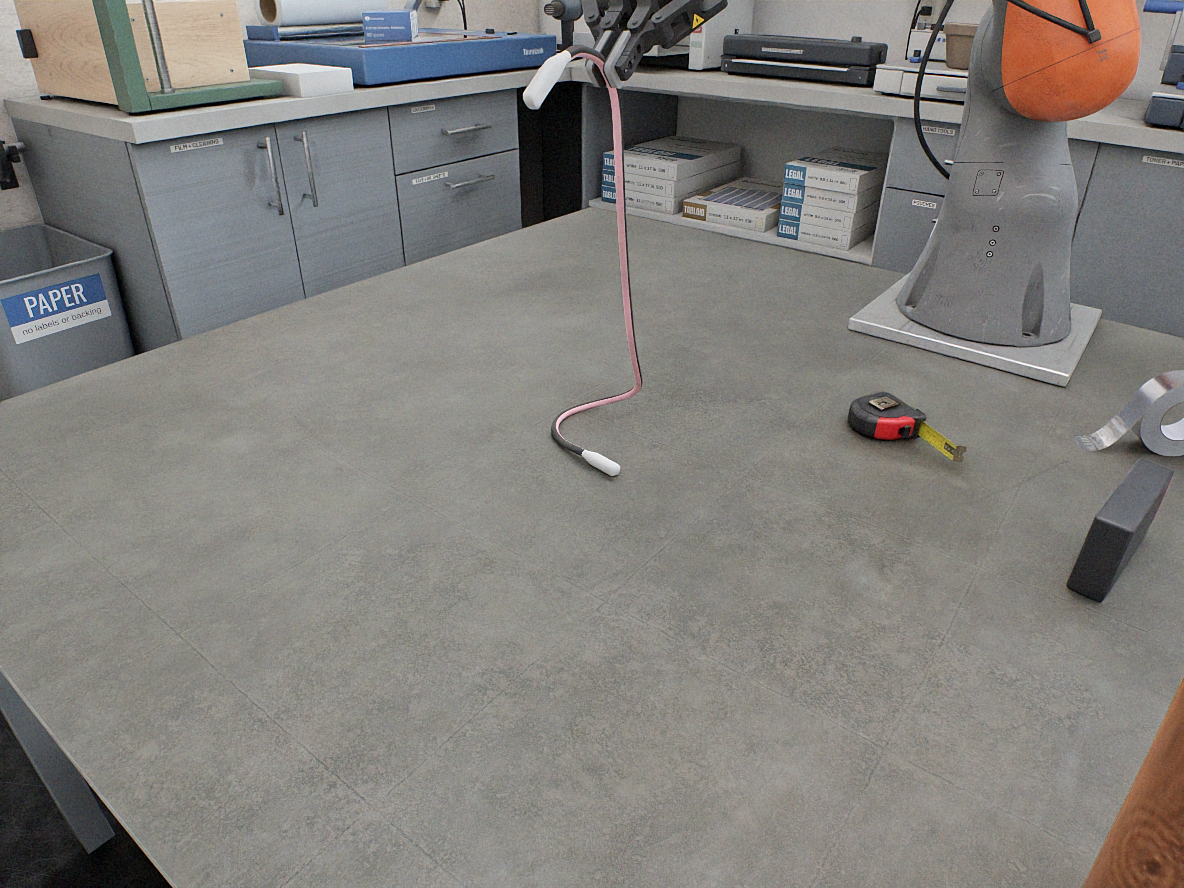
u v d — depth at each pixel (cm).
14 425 84.7
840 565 66.5
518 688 54.5
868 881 42.8
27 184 184.8
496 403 90.6
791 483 77.2
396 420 86.9
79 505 72.1
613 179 253.5
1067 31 83.2
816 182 213.6
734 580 64.7
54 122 162.7
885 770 49.1
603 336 107.8
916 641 58.9
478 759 49.5
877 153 233.5
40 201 185.3
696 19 57.1
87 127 154.1
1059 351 101.9
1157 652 57.9
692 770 49.0
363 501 73.5
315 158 179.6
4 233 182.1
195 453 80.3
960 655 57.7
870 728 51.9
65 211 178.2
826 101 194.8
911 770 49.1
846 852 44.3
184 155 155.3
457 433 84.6
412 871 43.0
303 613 60.5
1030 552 68.3
